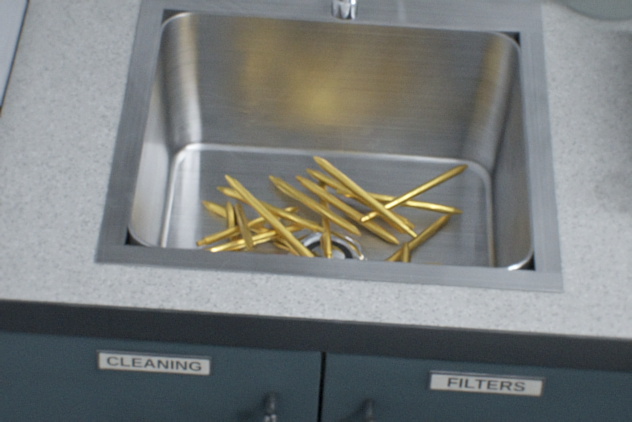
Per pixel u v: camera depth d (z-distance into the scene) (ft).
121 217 5.629
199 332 5.414
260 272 5.487
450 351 5.425
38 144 5.864
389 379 5.627
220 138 6.726
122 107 6.014
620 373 5.568
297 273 5.489
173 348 5.575
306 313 5.382
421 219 6.516
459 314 5.408
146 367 5.623
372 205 6.410
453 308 5.425
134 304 5.376
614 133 6.035
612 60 6.314
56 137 5.892
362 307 5.410
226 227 6.440
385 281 5.493
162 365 5.614
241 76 6.552
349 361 5.581
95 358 5.618
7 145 5.854
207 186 6.588
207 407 5.745
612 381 5.593
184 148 6.713
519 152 6.069
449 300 5.448
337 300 5.426
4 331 5.447
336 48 6.463
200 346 5.564
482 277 5.513
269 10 6.416
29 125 5.928
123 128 5.928
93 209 5.659
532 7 6.499
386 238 6.409
